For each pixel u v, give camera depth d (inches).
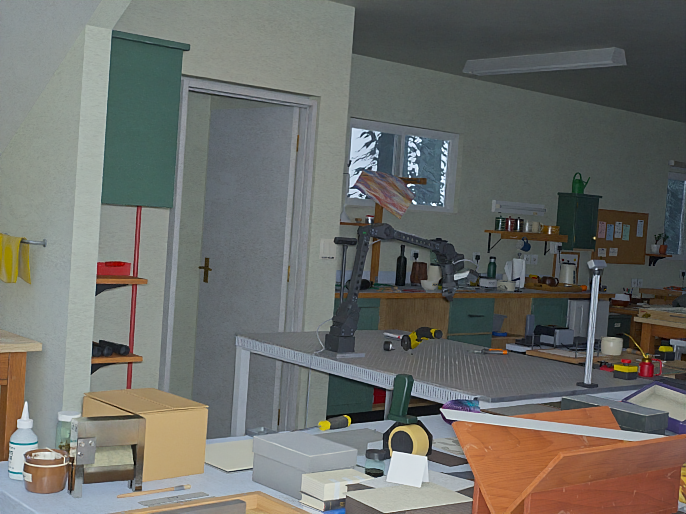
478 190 325.86
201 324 241.75
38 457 80.06
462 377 153.86
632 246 383.33
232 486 83.87
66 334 140.52
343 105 222.45
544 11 212.43
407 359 169.10
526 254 343.44
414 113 304.79
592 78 301.52
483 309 292.23
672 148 397.12
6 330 156.25
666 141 394.00
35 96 149.27
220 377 235.64
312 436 87.20
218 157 238.36
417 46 267.58
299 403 220.87
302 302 218.74
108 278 145.04
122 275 152.41
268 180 224.33
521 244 328.94
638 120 380.66
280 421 221.98
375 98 294.19
